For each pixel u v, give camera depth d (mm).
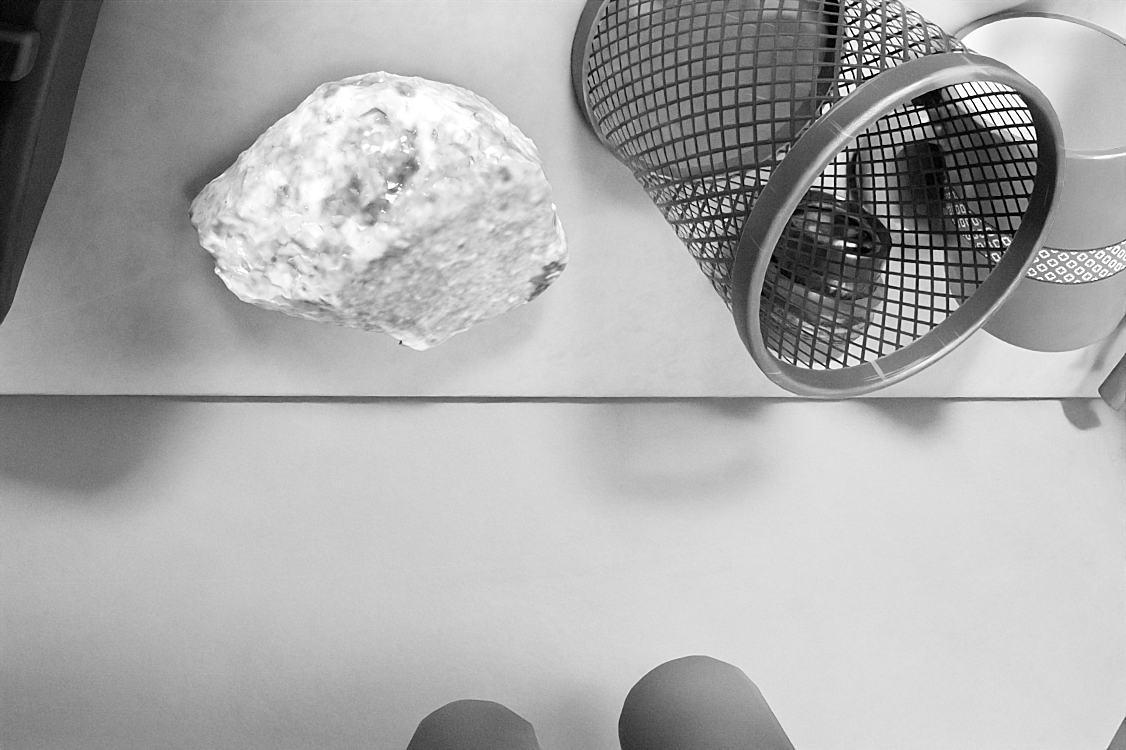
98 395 230
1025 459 395
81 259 187
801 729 226
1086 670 284
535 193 185
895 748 229
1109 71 206
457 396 287
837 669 248
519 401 296
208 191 172
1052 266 212
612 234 245
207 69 165
